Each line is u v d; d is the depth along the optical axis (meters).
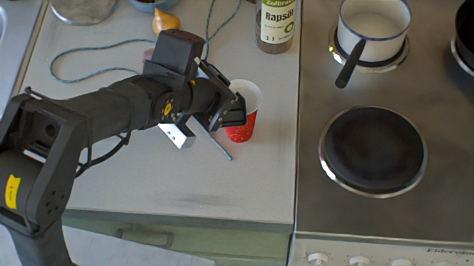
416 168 1.193
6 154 0.729
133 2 1.371
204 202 1.172
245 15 1.425
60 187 0.728
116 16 1.428
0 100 1.305
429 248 1.152
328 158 1.208
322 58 1.355
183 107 1.014
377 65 1.330
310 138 1.245
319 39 1.384
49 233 0.779
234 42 1.382
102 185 1.194
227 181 1.195
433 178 1.193
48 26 1.414
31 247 0.785
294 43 1.378
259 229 1.175
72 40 1.391
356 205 1.165
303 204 1.167
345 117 1.258
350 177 1.184
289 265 1.317
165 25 1.352
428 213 1.154
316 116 1.273
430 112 1.275
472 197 1.171
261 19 1.289
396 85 1.313
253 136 1.249
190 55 0.960
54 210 0.736
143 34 1.398
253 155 1.226
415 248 1.157
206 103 1.050
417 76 1.325
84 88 1.319
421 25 1.402
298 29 1.400
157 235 1.276
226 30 1.401
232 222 1.162
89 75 1.331
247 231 1.229
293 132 1.253
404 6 1.329
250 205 1.168
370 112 1.264
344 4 1.342
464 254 1.160
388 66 1.333
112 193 1.185
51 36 1.398
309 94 1.303
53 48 1.379
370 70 1.329
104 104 0.806
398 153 1.211
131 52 1.370
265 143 1.240
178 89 0.954
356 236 1.133
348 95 1.301
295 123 1.265
